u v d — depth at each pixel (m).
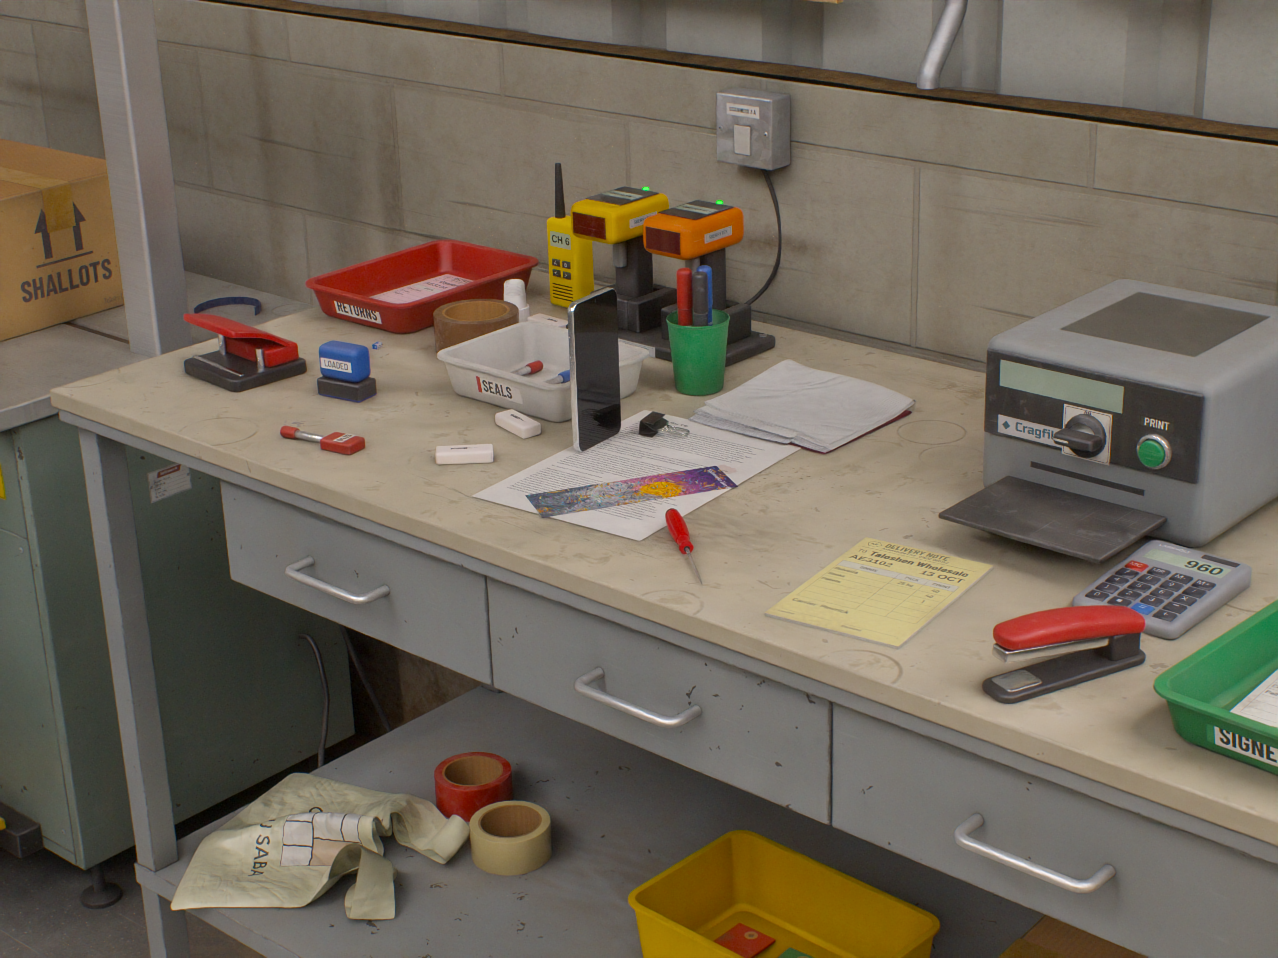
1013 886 1.692
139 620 2.545
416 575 2.104
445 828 2.665
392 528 2.079
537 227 2.844
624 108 2.670
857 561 1.904
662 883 2.431
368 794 2.808
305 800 2.800
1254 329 1.968
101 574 2.523
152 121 2.745
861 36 2.464
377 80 2.974
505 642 2.040
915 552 1.919
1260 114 2.159
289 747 3.208
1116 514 1.905
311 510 2.163
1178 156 2.169
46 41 3.504
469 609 2.063
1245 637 1.660
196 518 2.966
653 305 2.522
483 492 2.092
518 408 2.302
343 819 2.653
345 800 2.799
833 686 1.737
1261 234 2.133
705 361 2.325
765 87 2.507
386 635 2.170
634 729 1.949
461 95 2.867
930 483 2.083
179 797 3.063
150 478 2.888
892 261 2.457
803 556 1.926
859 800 1.780
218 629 3.045
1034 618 1.657
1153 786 1.541
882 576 1.872
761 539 1.966
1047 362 1.930
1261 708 1.616
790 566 1.906
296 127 3.128
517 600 2.008
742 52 2.591
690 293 2.322
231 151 3.254
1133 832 1.594
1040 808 1.649
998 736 1.626
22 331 2.962
